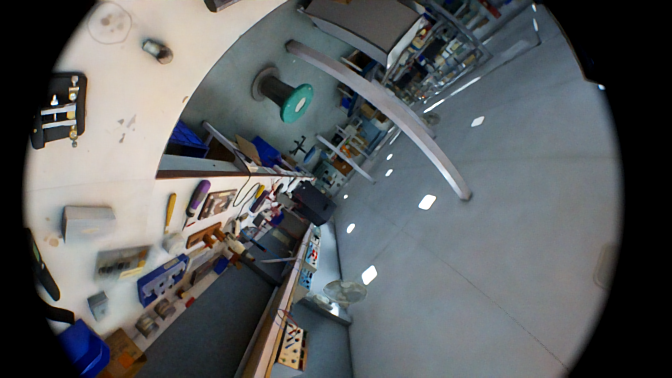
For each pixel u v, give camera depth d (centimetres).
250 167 63.7
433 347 54.7
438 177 175.9
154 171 17.9
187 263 46.4
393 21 53.5
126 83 5.6
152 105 11.0
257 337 69.9
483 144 117.4
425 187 192.4
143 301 22.4
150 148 14.8
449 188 143.8
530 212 45.4
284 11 59.2
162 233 27.5
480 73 176.9
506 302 36.1
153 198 20.4
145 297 25.7
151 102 10.6
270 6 12.4
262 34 67.5
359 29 64.4
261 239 174.2
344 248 303.7
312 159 672.2
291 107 110.5
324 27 81.9
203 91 70.3
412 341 69.6
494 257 59.3
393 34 59.6
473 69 212.7
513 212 59.0
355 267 216.1
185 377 23.6
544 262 25.5
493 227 71.0
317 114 304.5
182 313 50.3
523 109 64.1
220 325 62.1
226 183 47.2
